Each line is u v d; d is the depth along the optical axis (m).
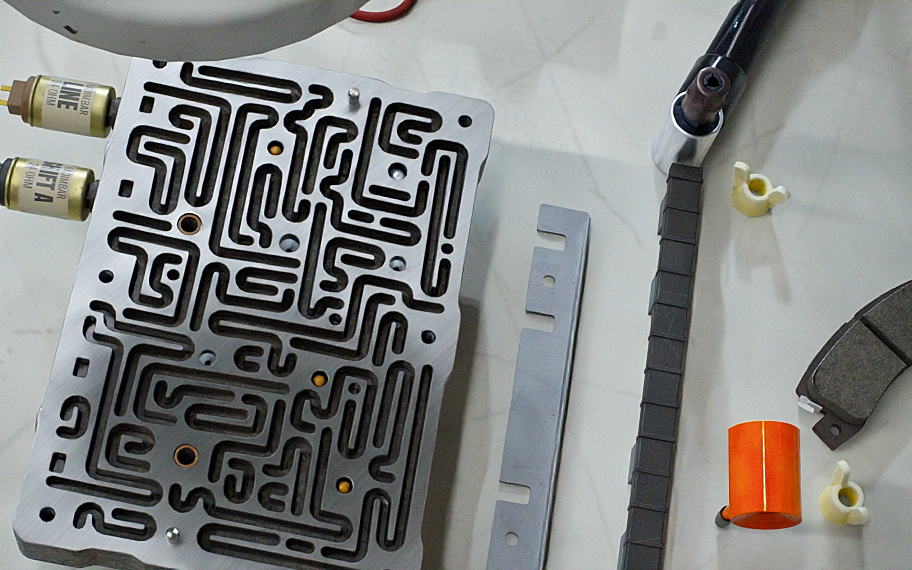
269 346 0.888
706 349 0.985
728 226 1.015
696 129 0.984
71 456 0.856
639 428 0.945
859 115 1.052
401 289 0.915
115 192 0.910
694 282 0.999
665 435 0.941
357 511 0.861
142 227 0.904
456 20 1.046
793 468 0.861
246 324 0.899
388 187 0.927
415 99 0.948
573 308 0.979
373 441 0.881
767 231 1.016
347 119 0.940
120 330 0.891
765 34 1.033
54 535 0.841
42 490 0.848
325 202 0.920
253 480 0.870
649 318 0.988
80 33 0.600
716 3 1.070
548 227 1.000
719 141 1.035
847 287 1.008
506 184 1.010
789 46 1.064
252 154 0.934
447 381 0.900
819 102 1.052
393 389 0.893
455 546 0.928
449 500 0.937
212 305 0.893
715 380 0.978
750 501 0.853
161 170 0.925
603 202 1.012
